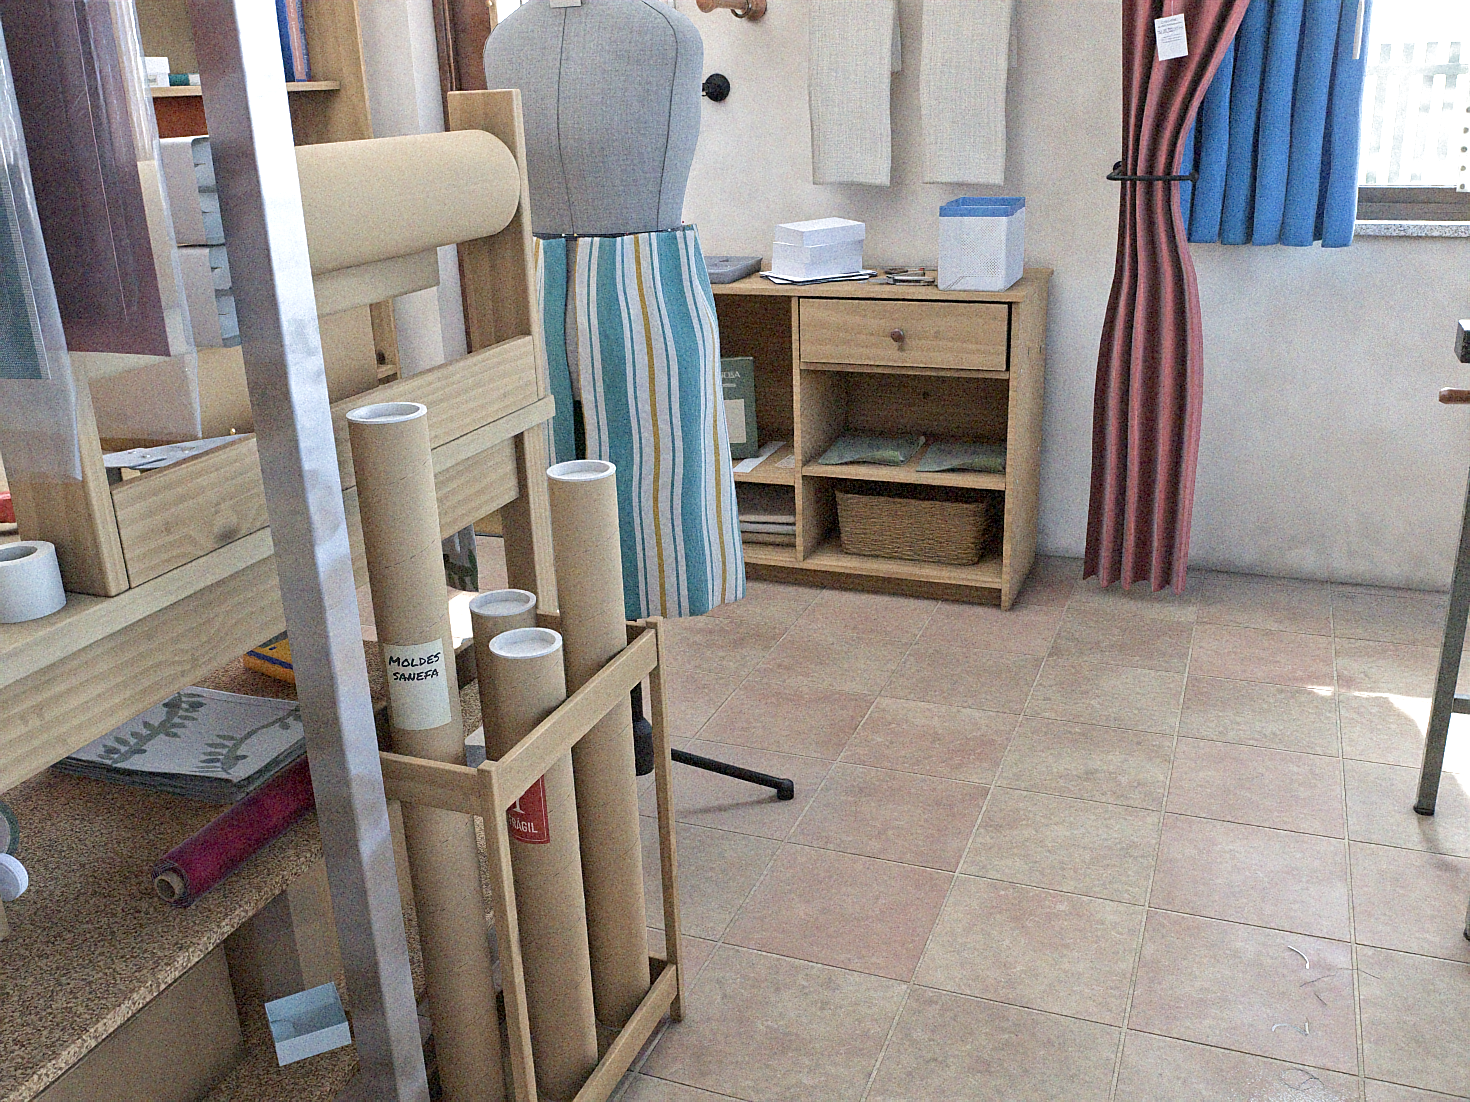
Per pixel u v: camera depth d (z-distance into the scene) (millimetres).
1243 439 3334
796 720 2754
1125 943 2013
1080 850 2257
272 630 1378
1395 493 3240
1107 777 2485
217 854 1373
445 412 1586
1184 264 2993
